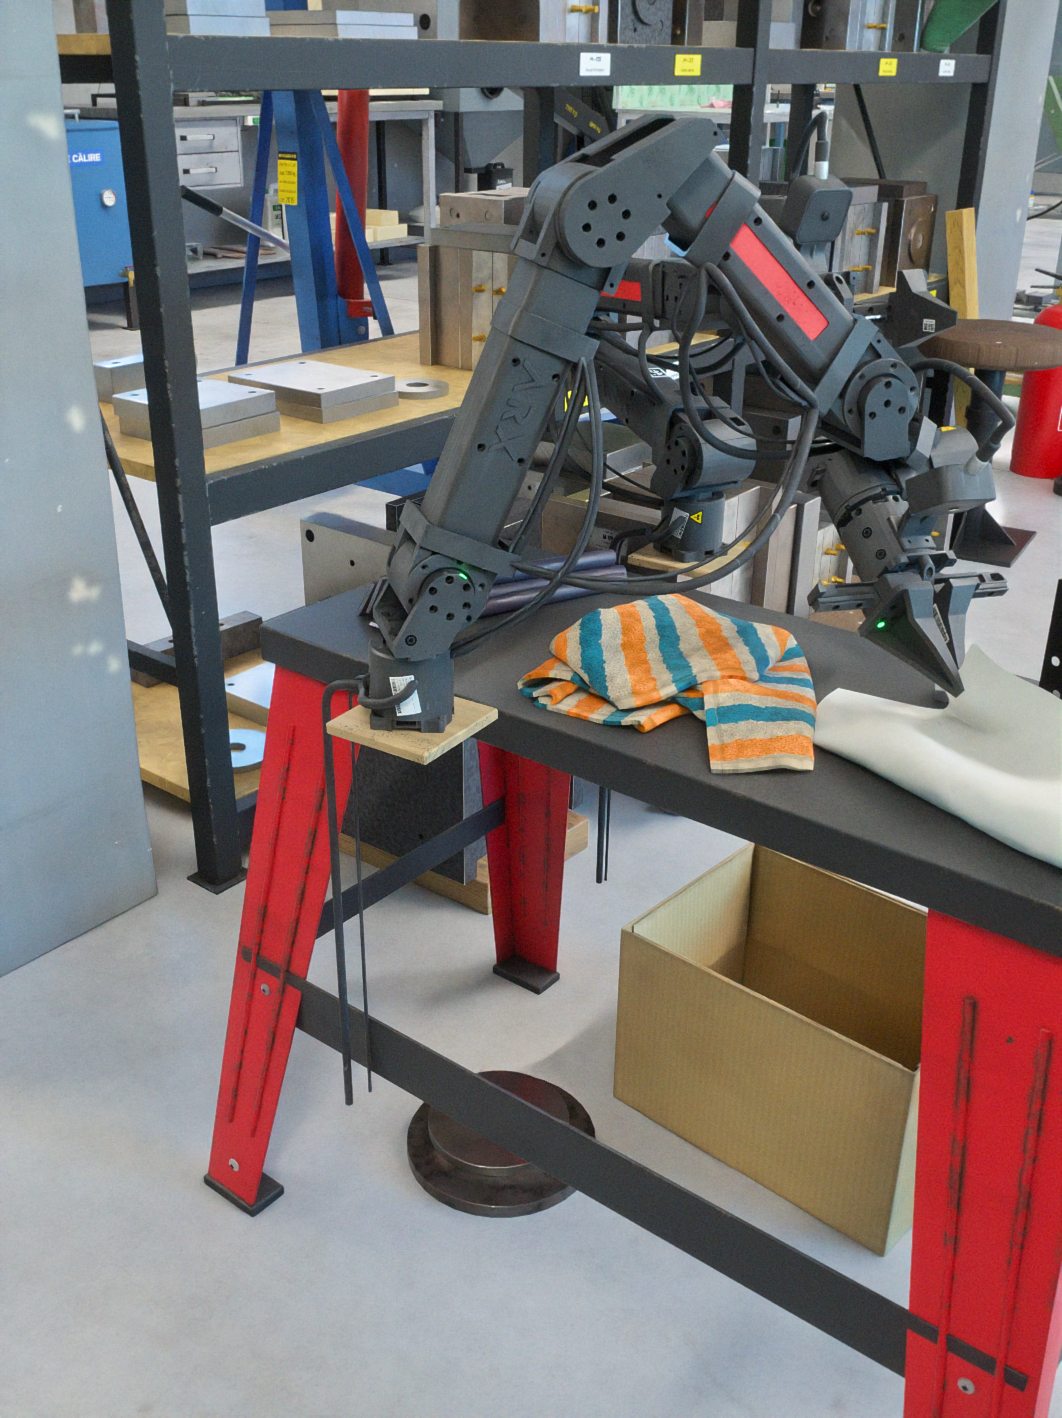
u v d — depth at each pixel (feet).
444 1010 5.481
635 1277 4.287
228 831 6.201
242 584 9.840
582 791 6.644
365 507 11.537
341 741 3.861
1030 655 8.820
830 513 3.395
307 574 7.638
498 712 3.430
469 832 5.106
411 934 5.952
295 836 4.047
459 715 3.320
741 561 3.078
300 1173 4.672
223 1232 4.432
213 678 5.877
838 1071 4.240
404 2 6.471
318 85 5.465
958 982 2.854
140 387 6.844
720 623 3.594
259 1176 4.434
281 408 6.587
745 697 3.287
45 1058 5.189
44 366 5.021
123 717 5.758
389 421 6.503
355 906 4.688
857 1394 3.914
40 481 5.139
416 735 3.220
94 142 17.521
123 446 6.047
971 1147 2.898
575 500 6.752
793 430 9.817
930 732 3.132
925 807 3.000
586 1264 4.332
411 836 6.108
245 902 4.240
